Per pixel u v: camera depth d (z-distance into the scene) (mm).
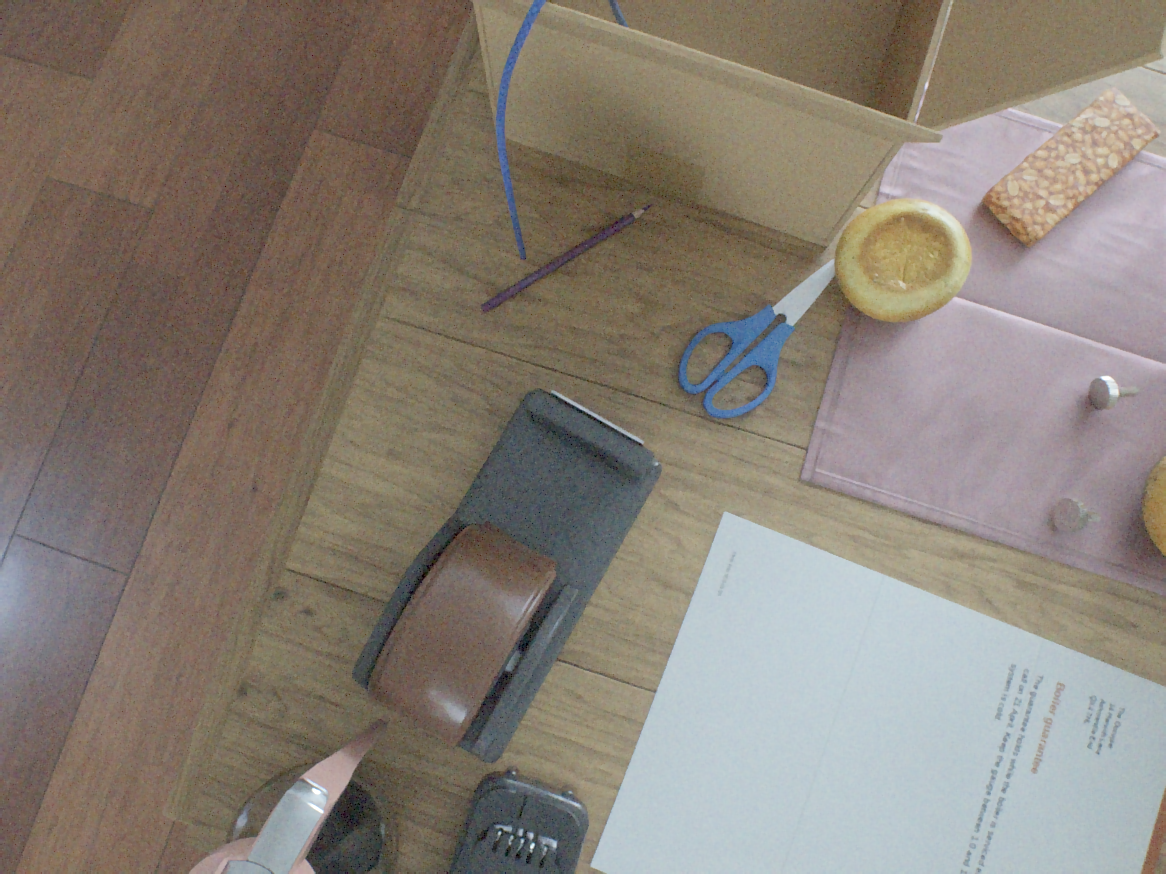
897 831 460
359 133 1342
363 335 535
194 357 1277
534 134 513
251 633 503
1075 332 510
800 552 487
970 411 501
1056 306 513
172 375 1272
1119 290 515
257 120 1346
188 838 458
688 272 517
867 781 465
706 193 508
